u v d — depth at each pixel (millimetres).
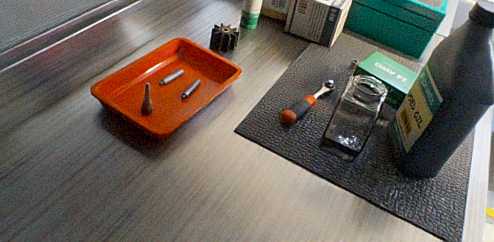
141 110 586
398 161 595
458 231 536
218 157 556
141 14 665
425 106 544
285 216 506
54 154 509
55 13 501
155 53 655
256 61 742
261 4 855
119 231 450
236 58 737
